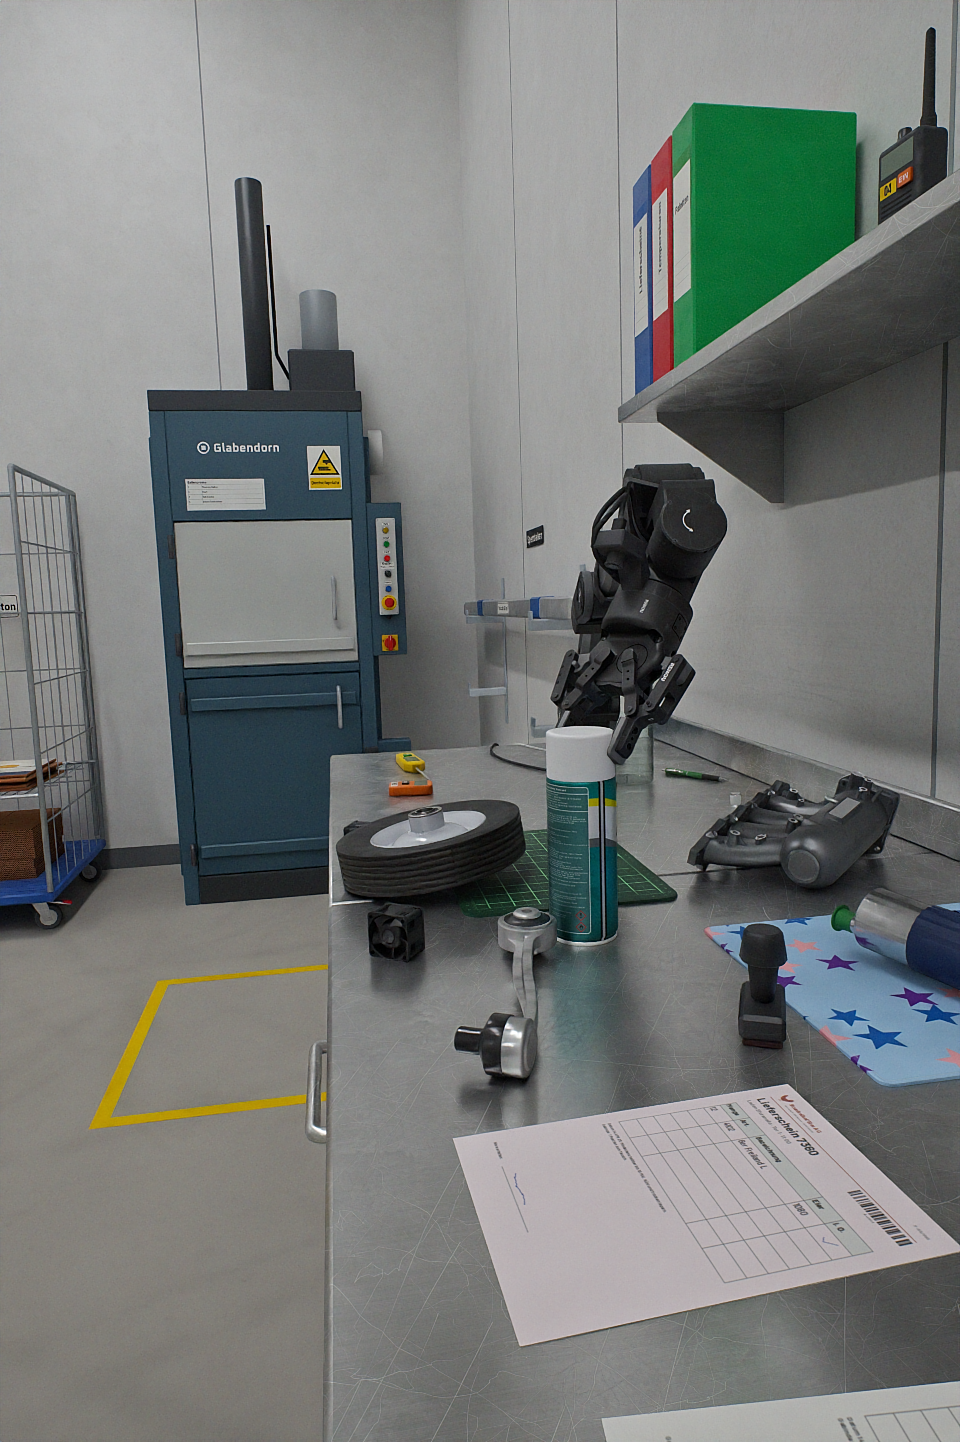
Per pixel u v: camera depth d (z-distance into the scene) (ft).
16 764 11.999
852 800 3.189
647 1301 1.265
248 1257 5.508
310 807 12.303
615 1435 1.064
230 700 11.881
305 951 10.399
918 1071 1.835
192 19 12.877
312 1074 2.484
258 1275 5.356
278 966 9.988
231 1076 7.658
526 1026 1.847
